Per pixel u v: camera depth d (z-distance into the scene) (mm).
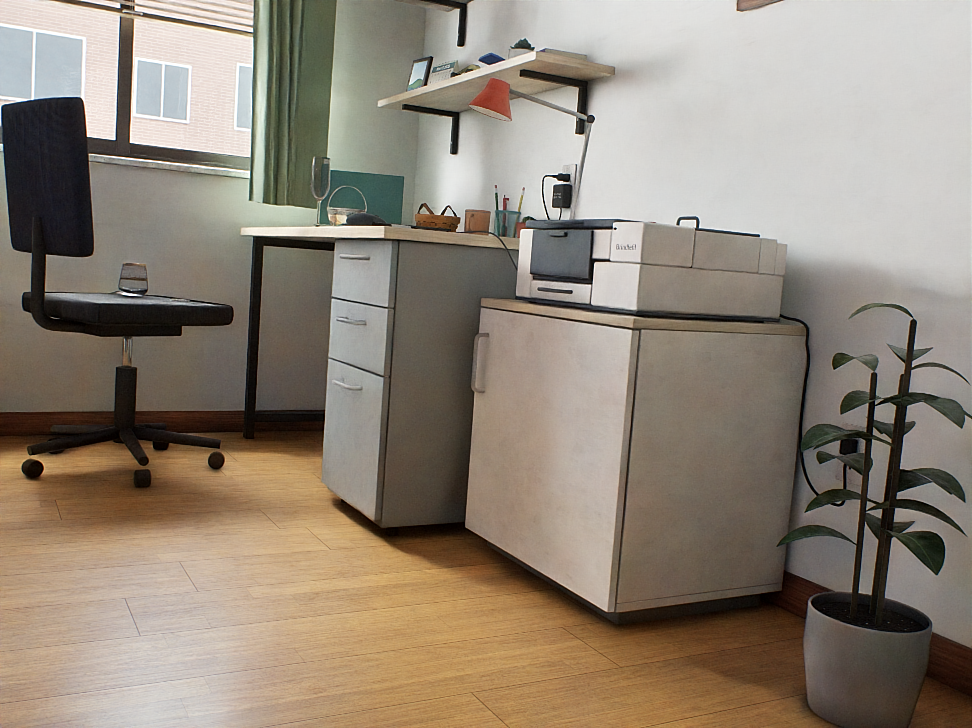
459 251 2307
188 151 3412
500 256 2362
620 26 2581
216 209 3413
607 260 1997
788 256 2036
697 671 1660
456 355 2338
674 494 1839
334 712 1413
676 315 1839
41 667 1489
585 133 2720
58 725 1316
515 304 2121
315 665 1571
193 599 1824
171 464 2934
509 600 1948
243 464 3007
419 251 2258
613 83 2605
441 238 2270
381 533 2359
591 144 2693
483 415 2243
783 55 2058
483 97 2487
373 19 3601
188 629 1680
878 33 1842
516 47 2755
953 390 1689
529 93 2955
